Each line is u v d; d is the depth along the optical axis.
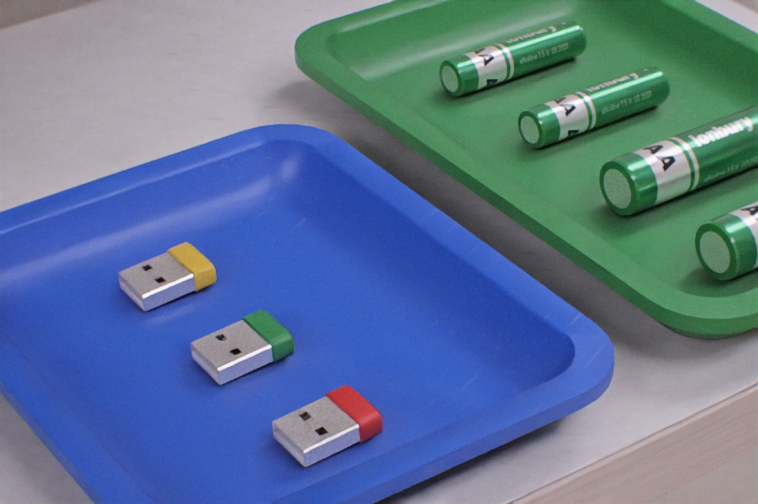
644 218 0.442
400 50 0.509
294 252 0.430
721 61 0.498
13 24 0.556
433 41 0.514
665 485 0.387
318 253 0.430
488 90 0.496
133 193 0.431
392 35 0.507
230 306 0.412
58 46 0.528
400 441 0.372
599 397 0.369
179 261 0.416
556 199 0.449
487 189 0.429
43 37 0.533
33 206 0.424
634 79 0.478
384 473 0.343
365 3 0.549
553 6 0.534
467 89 0.488
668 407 0.385
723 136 0.446
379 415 0.368
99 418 0.378
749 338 0.405
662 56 0.511
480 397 0.384
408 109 0.461
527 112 0.464
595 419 0.382
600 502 0.376
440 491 0.363
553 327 0.383
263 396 0.384
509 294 0.393
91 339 0.402
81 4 0.567
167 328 0.405
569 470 0.368
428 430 0.375
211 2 0.551
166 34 0.533
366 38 0.503
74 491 0.364
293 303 0.413
